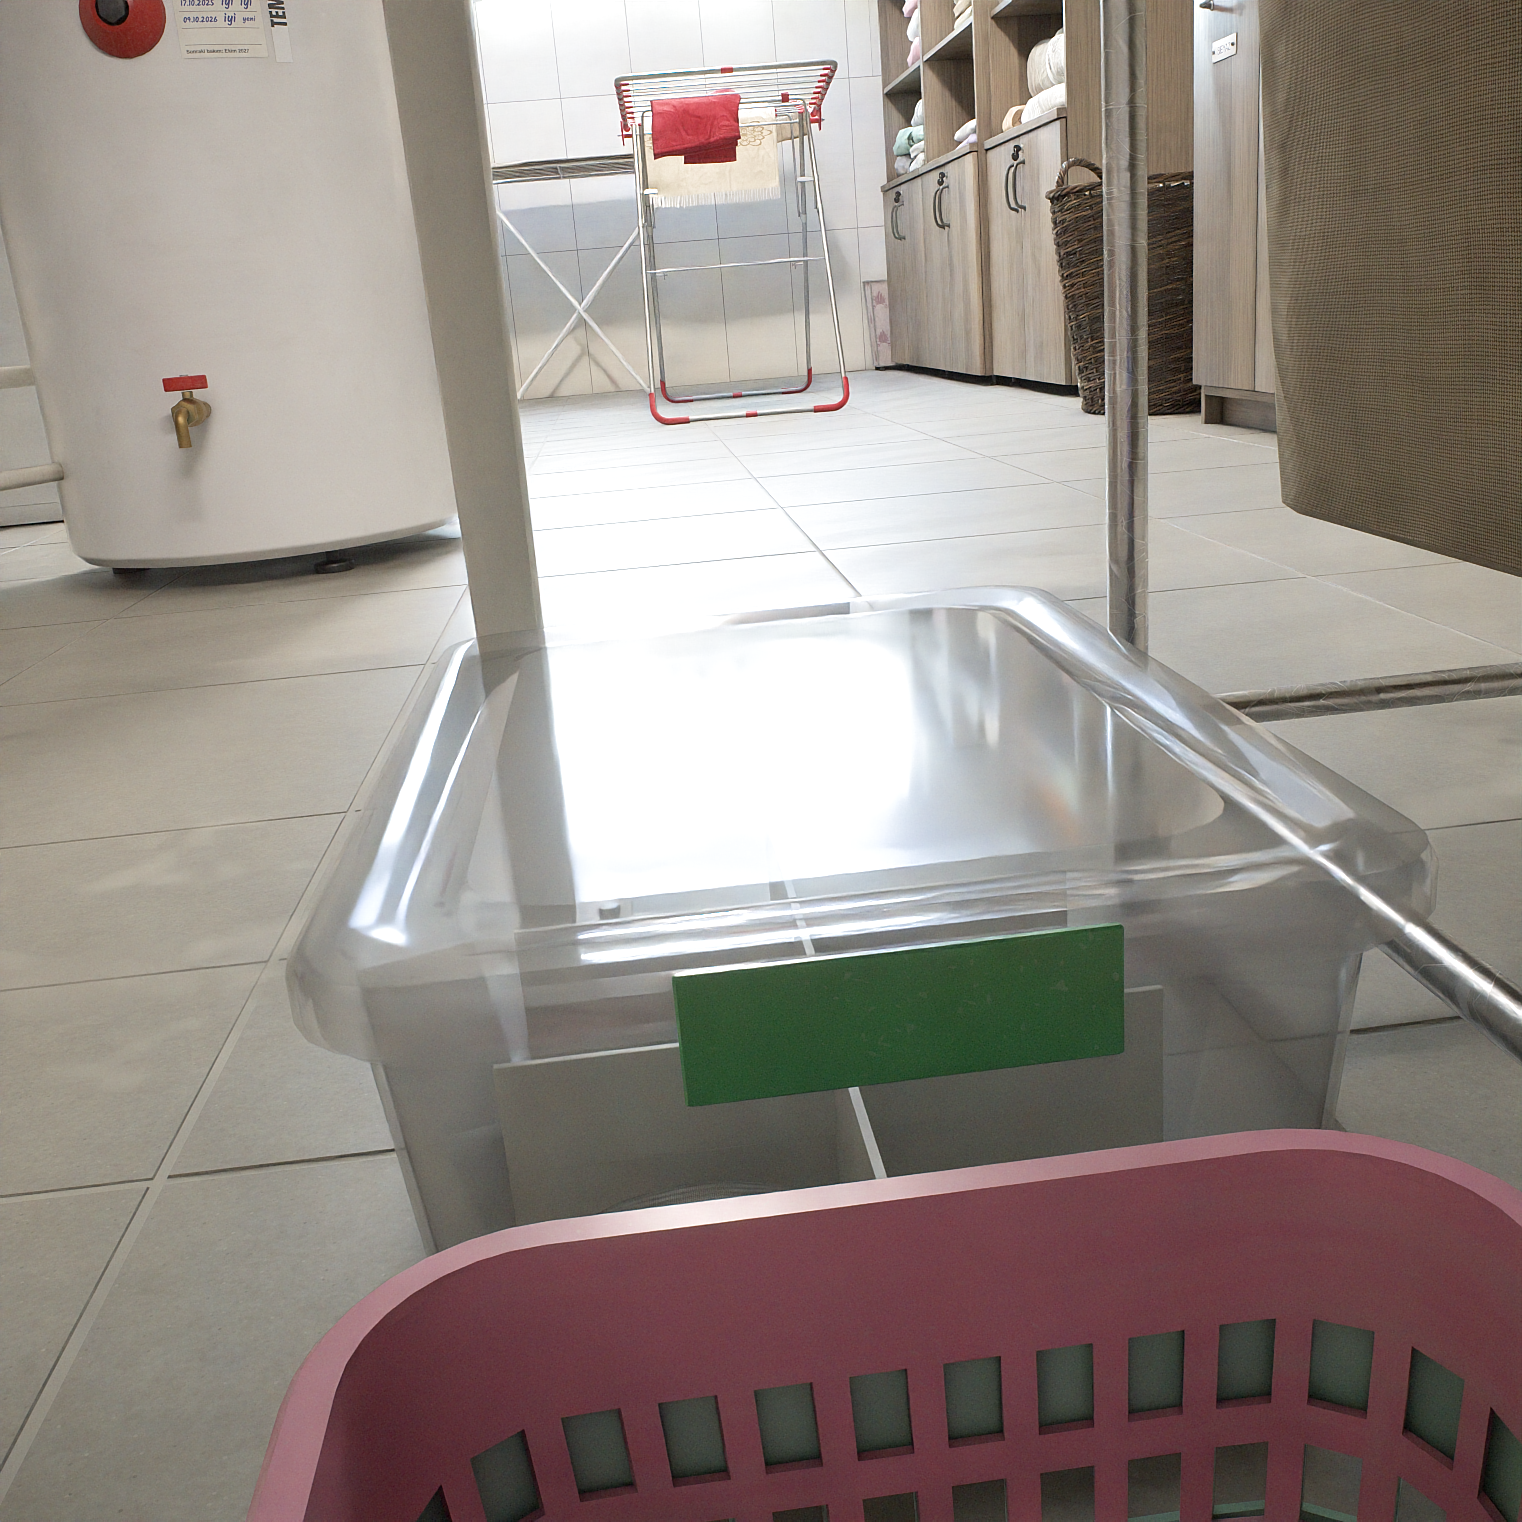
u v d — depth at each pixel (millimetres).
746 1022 317
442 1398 257
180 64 1781
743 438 3608
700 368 6408
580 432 4240
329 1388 232
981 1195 270
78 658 1602
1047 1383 281
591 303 6282
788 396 5097
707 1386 271
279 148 1850
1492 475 467
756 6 6007
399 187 2006
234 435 1912
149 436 1910
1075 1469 398
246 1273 512
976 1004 321
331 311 1931
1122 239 632
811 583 1683
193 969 769
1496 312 449
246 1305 494
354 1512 226
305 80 1855
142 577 2155
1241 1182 275
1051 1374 281
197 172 1818
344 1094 628
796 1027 318
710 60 6050
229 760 1154
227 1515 405
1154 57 3792
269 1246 526
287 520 1960
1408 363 503
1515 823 817
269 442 1927
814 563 1810
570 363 6346
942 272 5138
